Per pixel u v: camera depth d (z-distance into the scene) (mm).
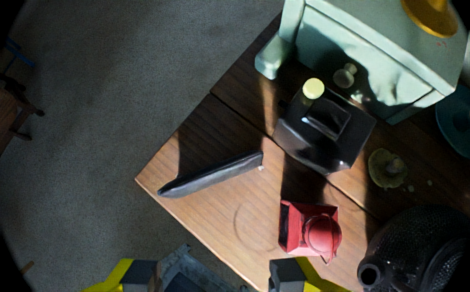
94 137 1271
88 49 1433
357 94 310
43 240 1134
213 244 286
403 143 306
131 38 1432
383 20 218
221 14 1441
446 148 300
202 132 324
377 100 290
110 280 65
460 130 298
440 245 179
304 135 229
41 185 1215
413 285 174
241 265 278
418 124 311
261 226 289
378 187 293
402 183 292
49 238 1136
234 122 325
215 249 284
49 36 1495
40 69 1423
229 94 337
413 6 213
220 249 284
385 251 208
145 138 1254
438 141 304
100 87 1352
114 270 70
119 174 1210
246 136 319
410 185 291
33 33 1523
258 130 322
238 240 286
